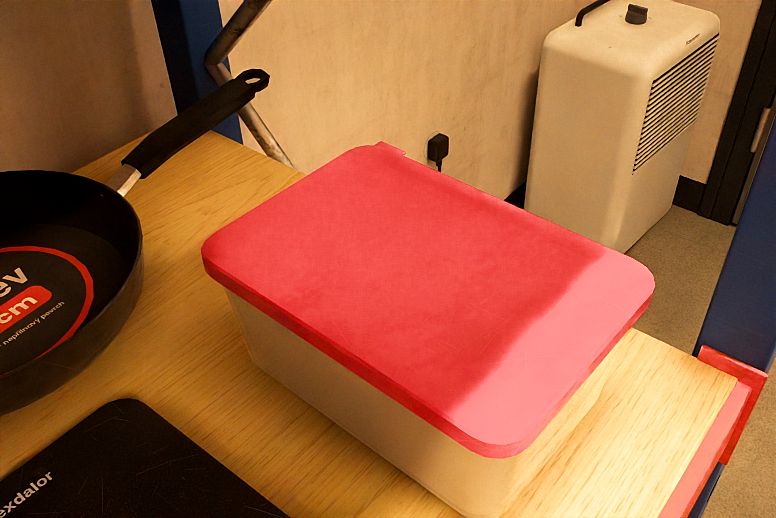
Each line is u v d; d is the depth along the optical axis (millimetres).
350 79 1042
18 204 620
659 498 427
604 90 1307
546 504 425
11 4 640
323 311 409
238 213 639
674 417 469
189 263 591
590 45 1301
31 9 656
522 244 449
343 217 473
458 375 373
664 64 1274
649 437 458
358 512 424
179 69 728
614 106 1309
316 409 480
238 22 655
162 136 618
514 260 438
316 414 477
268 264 440
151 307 554
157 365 511
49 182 609
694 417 469
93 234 610
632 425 465
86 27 703
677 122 1442
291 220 471
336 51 996
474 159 1435
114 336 510
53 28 678
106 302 552
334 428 468
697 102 1478
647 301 415
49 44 681
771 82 1442
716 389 485
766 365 478
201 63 718
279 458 452
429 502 428
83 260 588
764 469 1195
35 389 466
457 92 1285
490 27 1285
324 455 453
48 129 714
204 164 697
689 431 461
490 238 454
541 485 435
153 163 609
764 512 1138
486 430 345
